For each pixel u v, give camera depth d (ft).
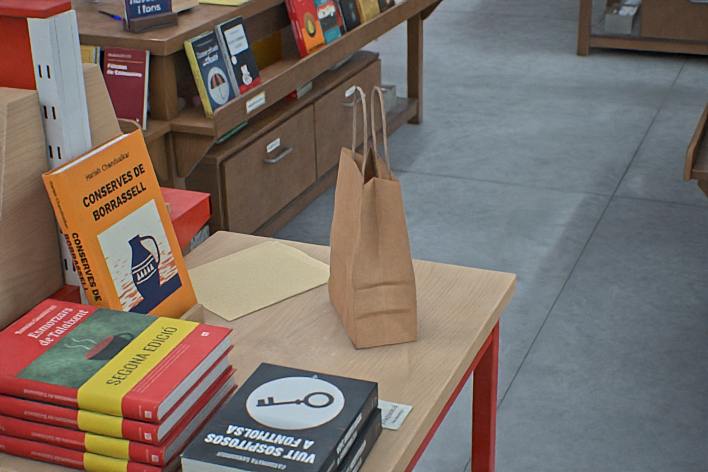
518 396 9.822
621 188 14.320
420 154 15.671
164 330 4.101
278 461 3.537
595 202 13.906
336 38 12.754
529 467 8.858
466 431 9.340
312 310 4.912
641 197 14.025
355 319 4.536
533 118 17.058
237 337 4.701
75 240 4.283
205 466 3.551
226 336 4.065
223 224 11.669
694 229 13.077
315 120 13.353
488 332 4.844
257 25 11.658
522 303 11.447
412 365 4.458
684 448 9.050
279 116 12.574
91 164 4.361
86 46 10.101
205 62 10.254
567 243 12.789
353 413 3.783
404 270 4.510
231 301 4.990
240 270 5.289
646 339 10.706
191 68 10.539
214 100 10.314
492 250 12.657
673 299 11.457
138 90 9.955
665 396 9.771
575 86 18.588
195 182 11.566
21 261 4.432
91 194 4.341
